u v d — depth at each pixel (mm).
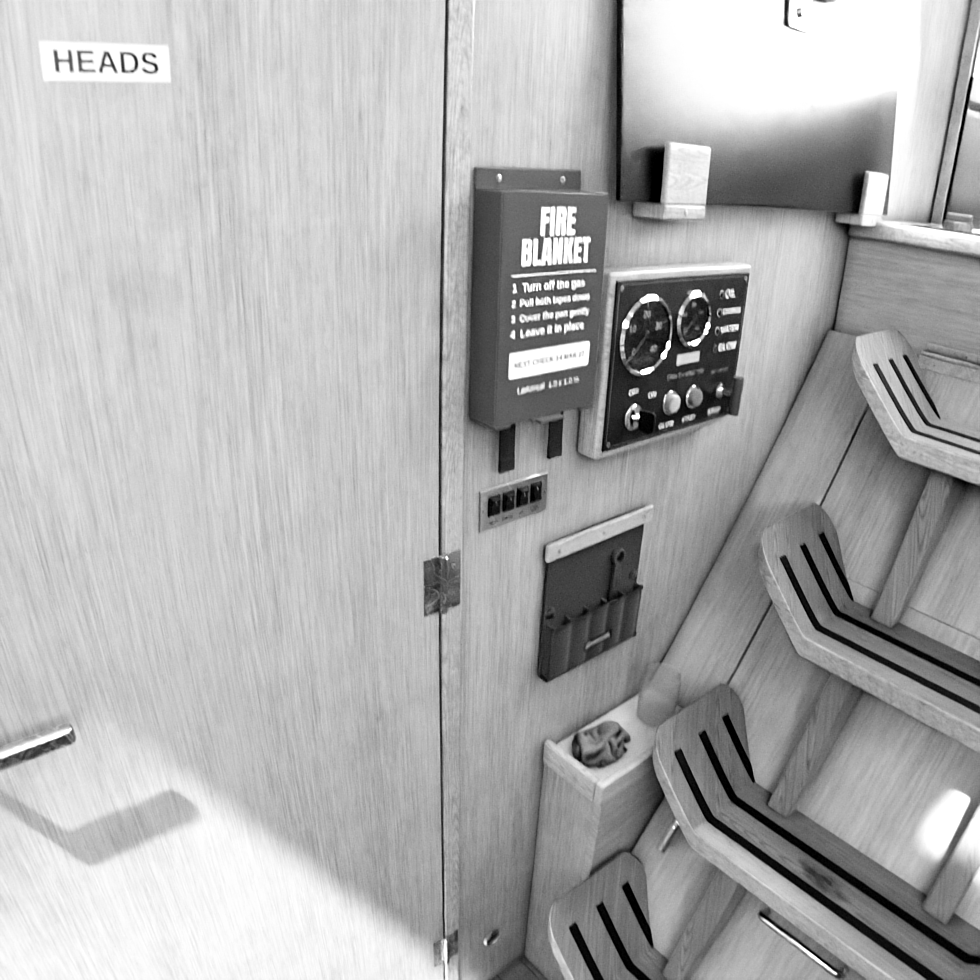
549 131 742
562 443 930
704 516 1222
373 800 935
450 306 737
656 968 1107
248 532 684
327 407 692
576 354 821
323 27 552
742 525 1287
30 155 457
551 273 754
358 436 726
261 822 822
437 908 1134
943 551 1059
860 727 1060
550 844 1226
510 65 682
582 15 711
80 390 539
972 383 1098
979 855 868
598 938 1108
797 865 984
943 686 930
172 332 571
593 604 1089
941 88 1287
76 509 568
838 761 1064
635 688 1283
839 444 1216
